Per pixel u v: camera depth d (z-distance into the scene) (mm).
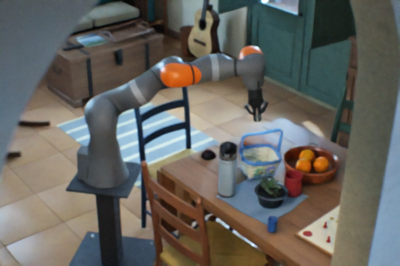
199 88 5675
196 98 5486
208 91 5618
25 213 3954
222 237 3045
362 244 1595
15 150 4663
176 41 6765
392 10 1234
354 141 1515
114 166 3156
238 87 5699
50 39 768
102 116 2994
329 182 2904
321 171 2935
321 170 2930
